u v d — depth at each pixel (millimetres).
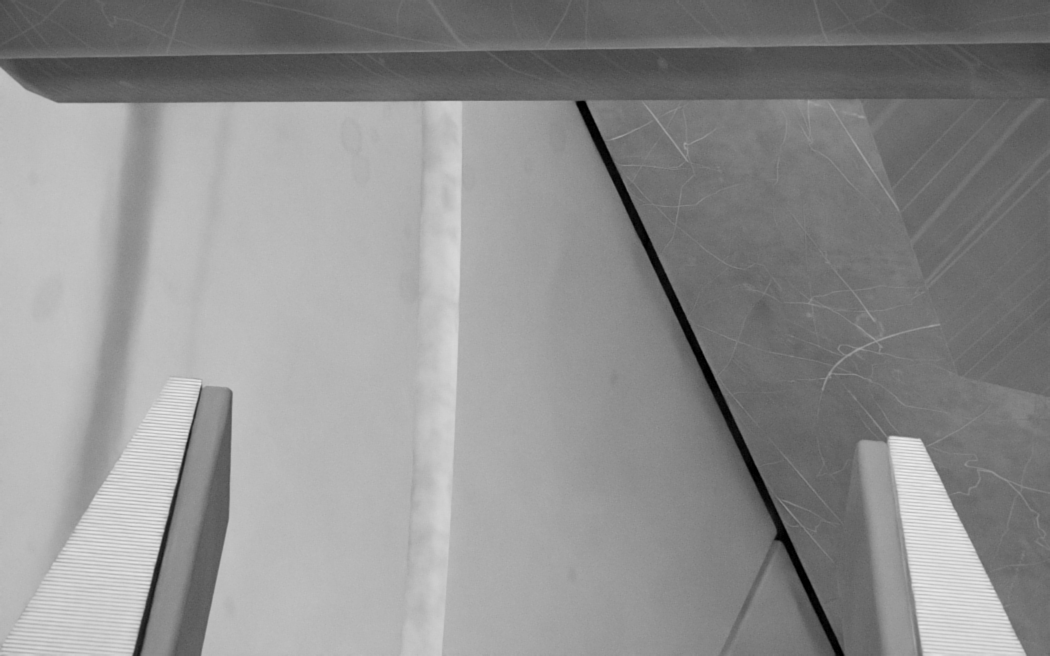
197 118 479
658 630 604
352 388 515
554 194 571
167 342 473
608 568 587
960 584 171
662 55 262
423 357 462
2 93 441
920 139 315
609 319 588
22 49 287
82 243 456
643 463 599
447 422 461
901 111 313
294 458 501
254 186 492
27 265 445
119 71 296
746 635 635
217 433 180
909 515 177
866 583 176
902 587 172
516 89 276
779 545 649
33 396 446
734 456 631
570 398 575
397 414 526
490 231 552
